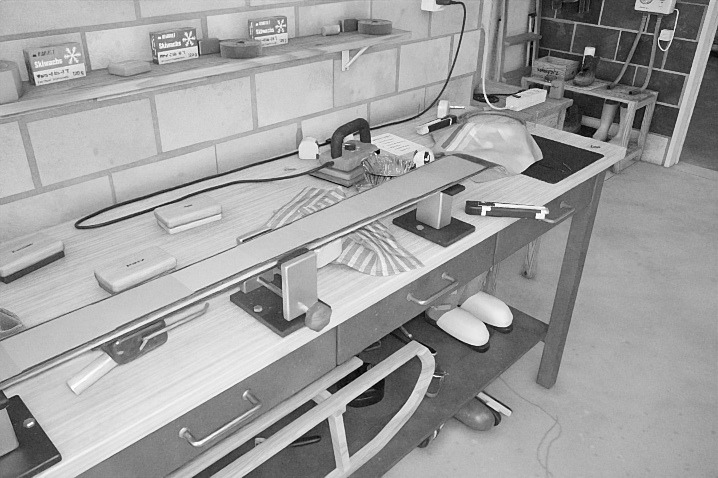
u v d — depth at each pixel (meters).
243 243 0.908
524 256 2.833
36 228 1.188
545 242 2.957
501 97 2.290
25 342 0.693
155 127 1.296
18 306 0.949
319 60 1.562
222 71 1.215
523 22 4.090
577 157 1.575
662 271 2.741
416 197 1.065
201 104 1.356
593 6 3.861
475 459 1.780
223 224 1.207
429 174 1.158
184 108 1.329
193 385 0.803
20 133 1.103
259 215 1.246
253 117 1.475
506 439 1.850
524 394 2.025
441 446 1.821
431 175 1.154
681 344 2.277
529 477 1.727
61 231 1.167
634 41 3.718
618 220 3.187
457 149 1.556
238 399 0.916
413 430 1.585
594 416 1.942
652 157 3.922
